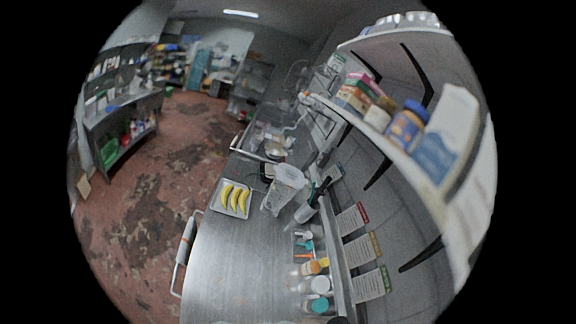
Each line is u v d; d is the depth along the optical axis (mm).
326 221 712
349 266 395
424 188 109
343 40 1126
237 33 3245
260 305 340
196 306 230
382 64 395
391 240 320
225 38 3311
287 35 3440
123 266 327
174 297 516
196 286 297
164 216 1056
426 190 105
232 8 1832
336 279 454
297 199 915
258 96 3428
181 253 370
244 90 3297
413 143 176
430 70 149
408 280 175
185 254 390
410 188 320
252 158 1079
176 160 1681
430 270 121
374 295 239
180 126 2296
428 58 114
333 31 1629
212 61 3861
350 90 405
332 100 555
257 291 387
